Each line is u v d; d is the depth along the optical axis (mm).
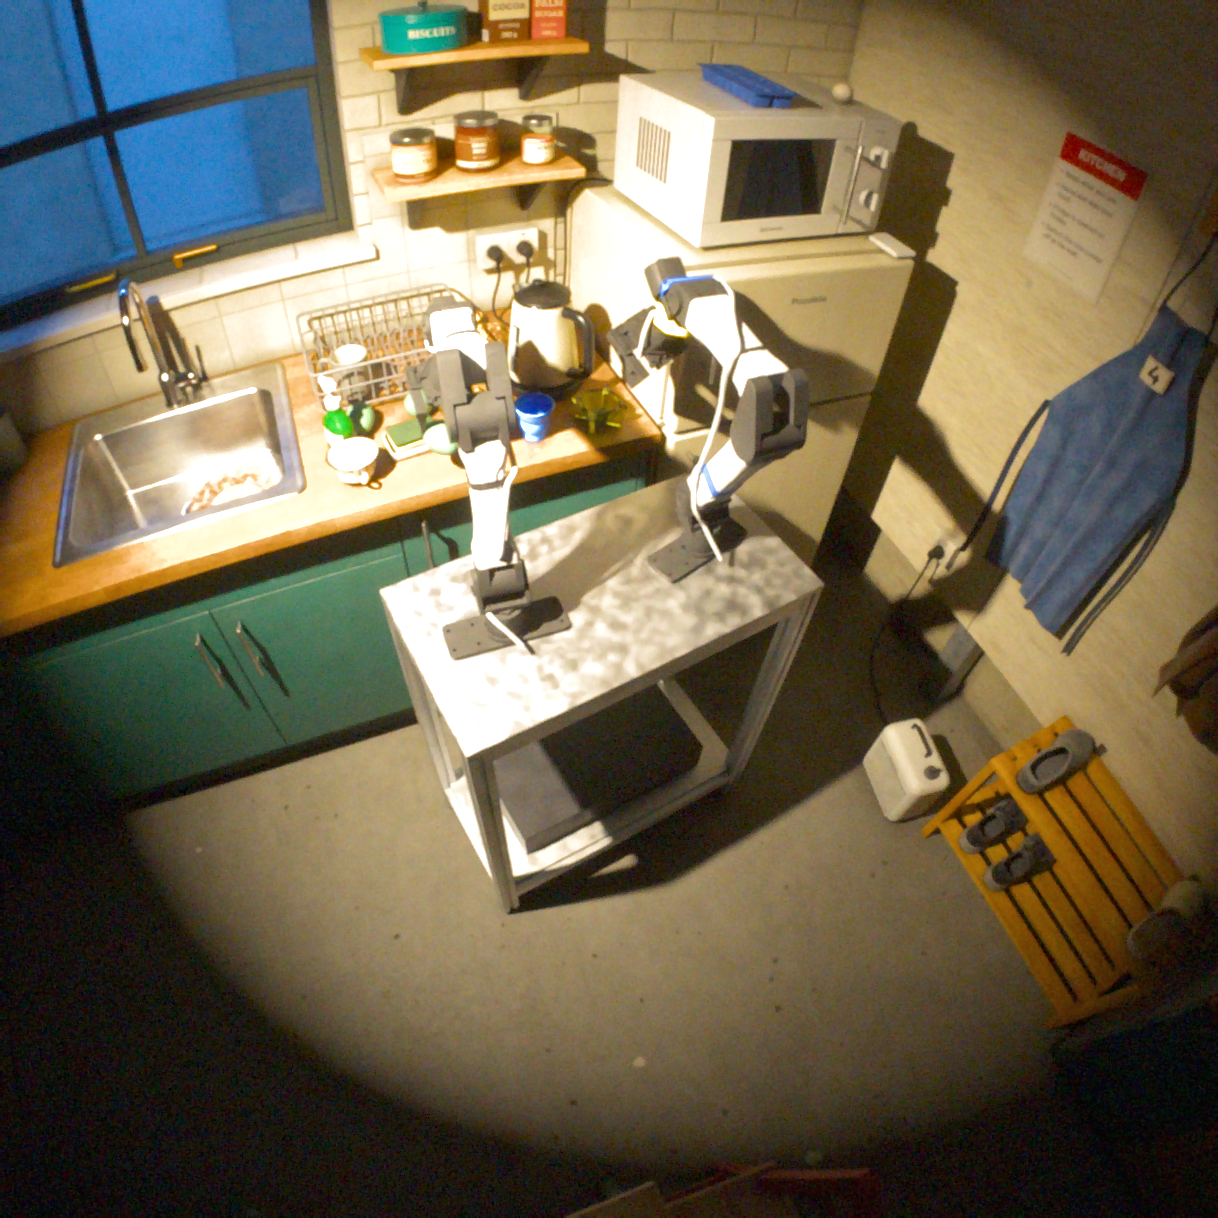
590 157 1595
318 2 1167
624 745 1785
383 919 1708
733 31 1455
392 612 1224
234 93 1239
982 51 1256
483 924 1721
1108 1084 1273
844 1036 1563
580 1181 1340
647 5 1345
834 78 1634
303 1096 1410
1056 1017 1503
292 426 1475
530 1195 1314
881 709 2171
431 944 1678
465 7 1127
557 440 1475
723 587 1293
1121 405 1241
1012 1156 1341
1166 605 1322
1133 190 1090
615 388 1601
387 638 1690
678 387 1424
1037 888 1799
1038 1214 1237
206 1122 1335
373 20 1173
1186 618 1280
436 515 1476
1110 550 1365
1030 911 1656
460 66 1317
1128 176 1086
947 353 1719
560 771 1733
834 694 2200
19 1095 1277
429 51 1129
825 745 2086
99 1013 1456
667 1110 1451
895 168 1641
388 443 1444
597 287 1625
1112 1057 1258
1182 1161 1054
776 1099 1468
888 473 2085
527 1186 1327
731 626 1239
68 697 1376
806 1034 1568
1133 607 1407
